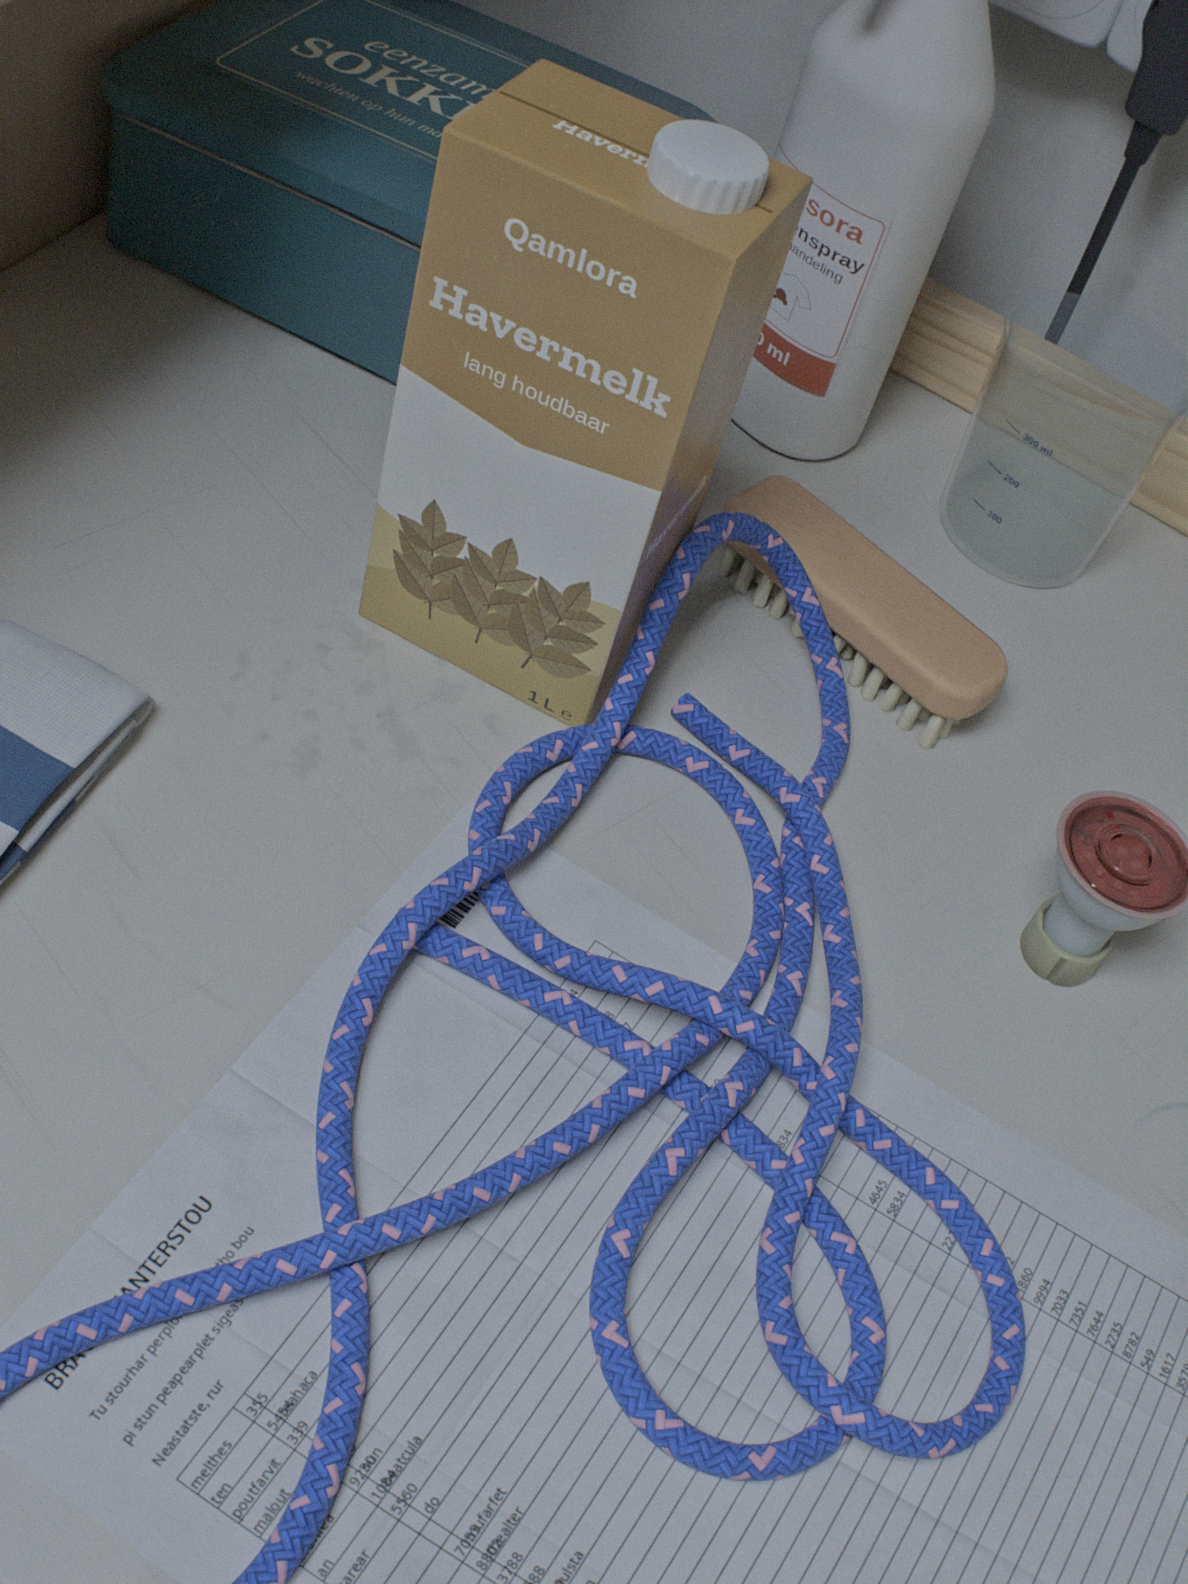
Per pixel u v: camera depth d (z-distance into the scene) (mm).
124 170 676
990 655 620
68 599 588
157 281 705
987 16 580
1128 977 584
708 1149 510
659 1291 479
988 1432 463
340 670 594
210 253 685
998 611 685
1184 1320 505
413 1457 435
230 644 591
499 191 468
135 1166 469
